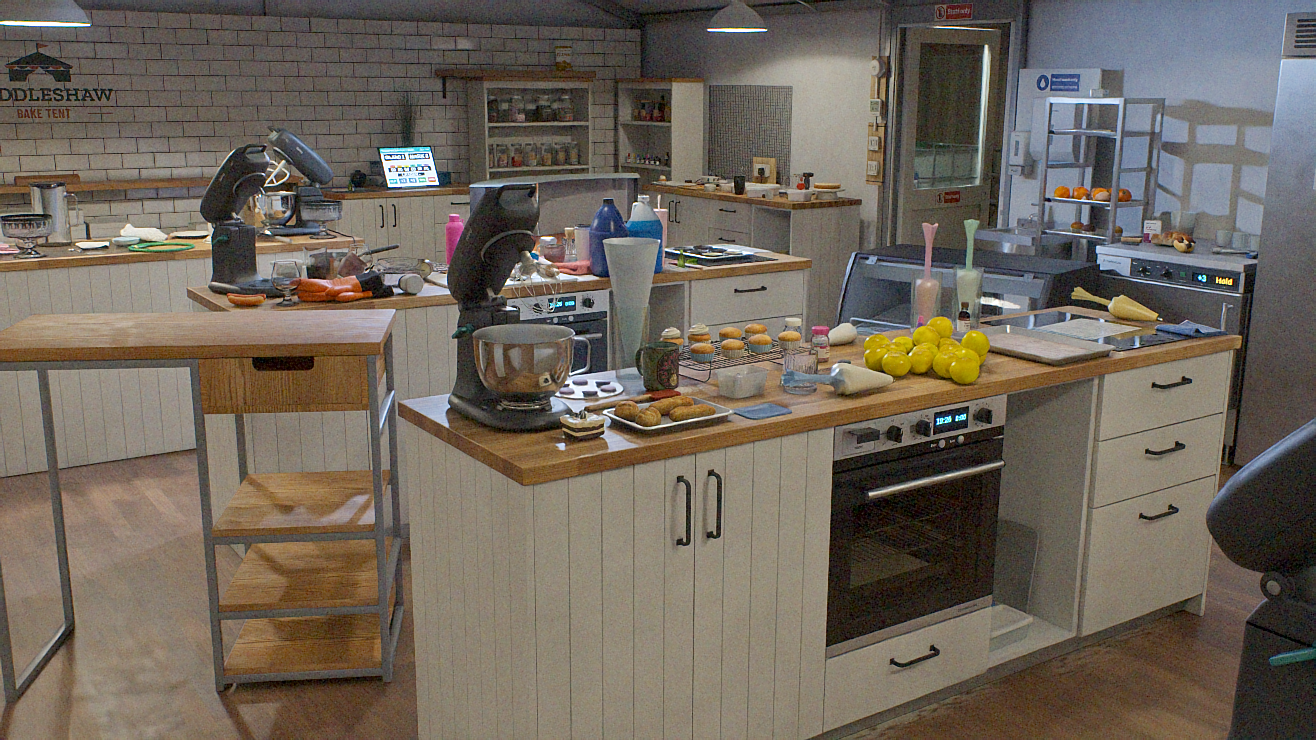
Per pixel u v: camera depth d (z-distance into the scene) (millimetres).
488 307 2895
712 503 2761
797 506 2908
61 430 5417
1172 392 3673
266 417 4196
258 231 5984
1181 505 3816
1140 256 5731
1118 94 6653
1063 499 3623
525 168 9498
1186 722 3337
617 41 10062
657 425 2709
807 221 8048
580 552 2585
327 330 3455
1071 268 5711
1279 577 1282
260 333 3407
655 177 10235
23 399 5308
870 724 3296
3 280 5179
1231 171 6178
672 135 9481
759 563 2875
